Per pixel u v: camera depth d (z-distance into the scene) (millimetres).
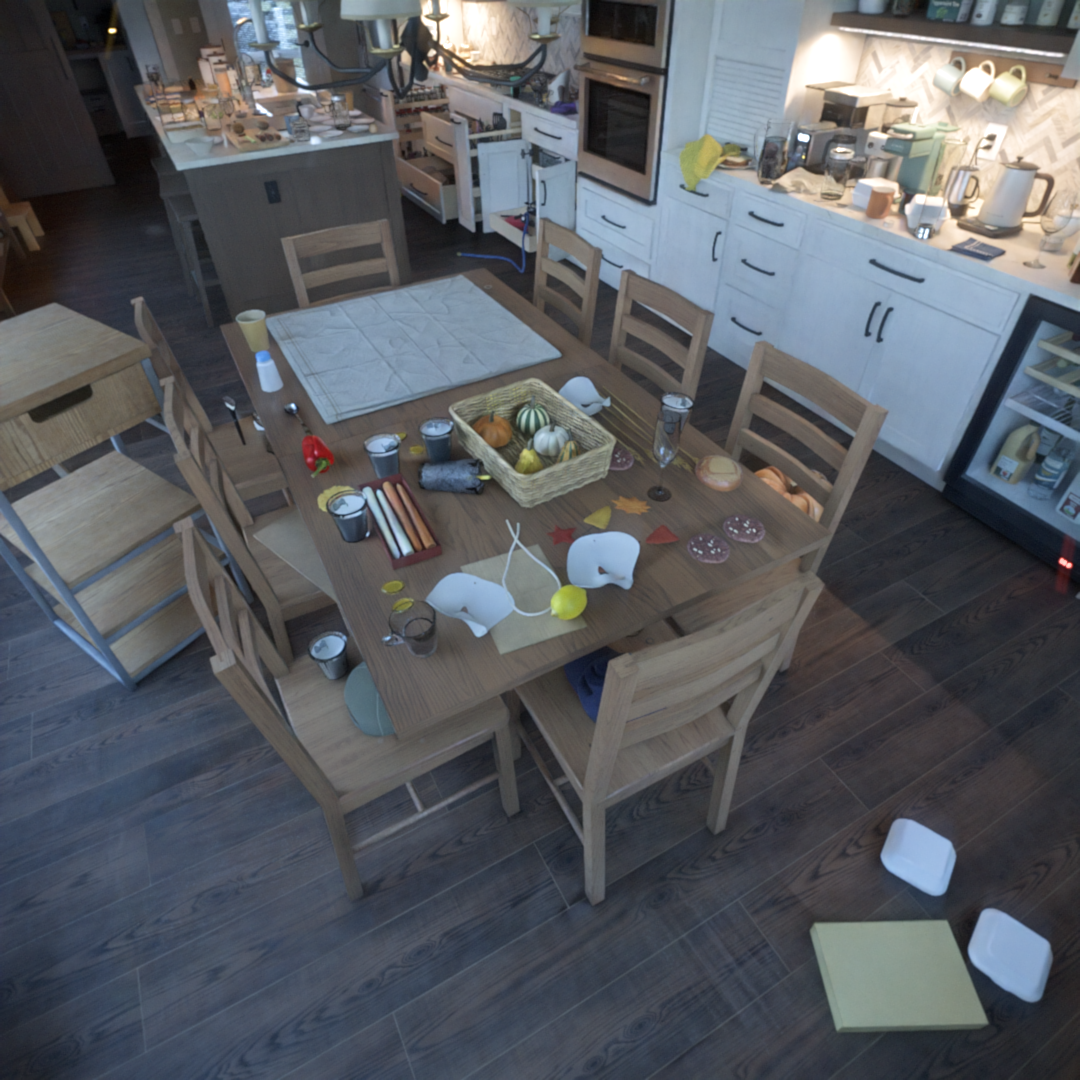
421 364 2088
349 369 2072
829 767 1894
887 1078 1377
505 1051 1427
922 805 1806
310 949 1579
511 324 2286
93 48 7495
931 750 1925
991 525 2575
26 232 5125
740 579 1412
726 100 3266
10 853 1755
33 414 1807
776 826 1774
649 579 1401
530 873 1699
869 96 2739
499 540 1499
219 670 1019
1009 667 2132
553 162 4546
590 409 1873
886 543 2568
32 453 1627
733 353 3625
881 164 2809
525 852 1738
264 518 2044
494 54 5763
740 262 3240
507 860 1724
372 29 6074
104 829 1800
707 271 3463
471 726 1499
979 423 2449
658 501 1589
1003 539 2571
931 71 2758
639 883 1676
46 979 1538
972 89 2557
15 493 2908
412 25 1318
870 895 1642
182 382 2201
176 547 2250
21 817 1828
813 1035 1435
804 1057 1407
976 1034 1427
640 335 2192
